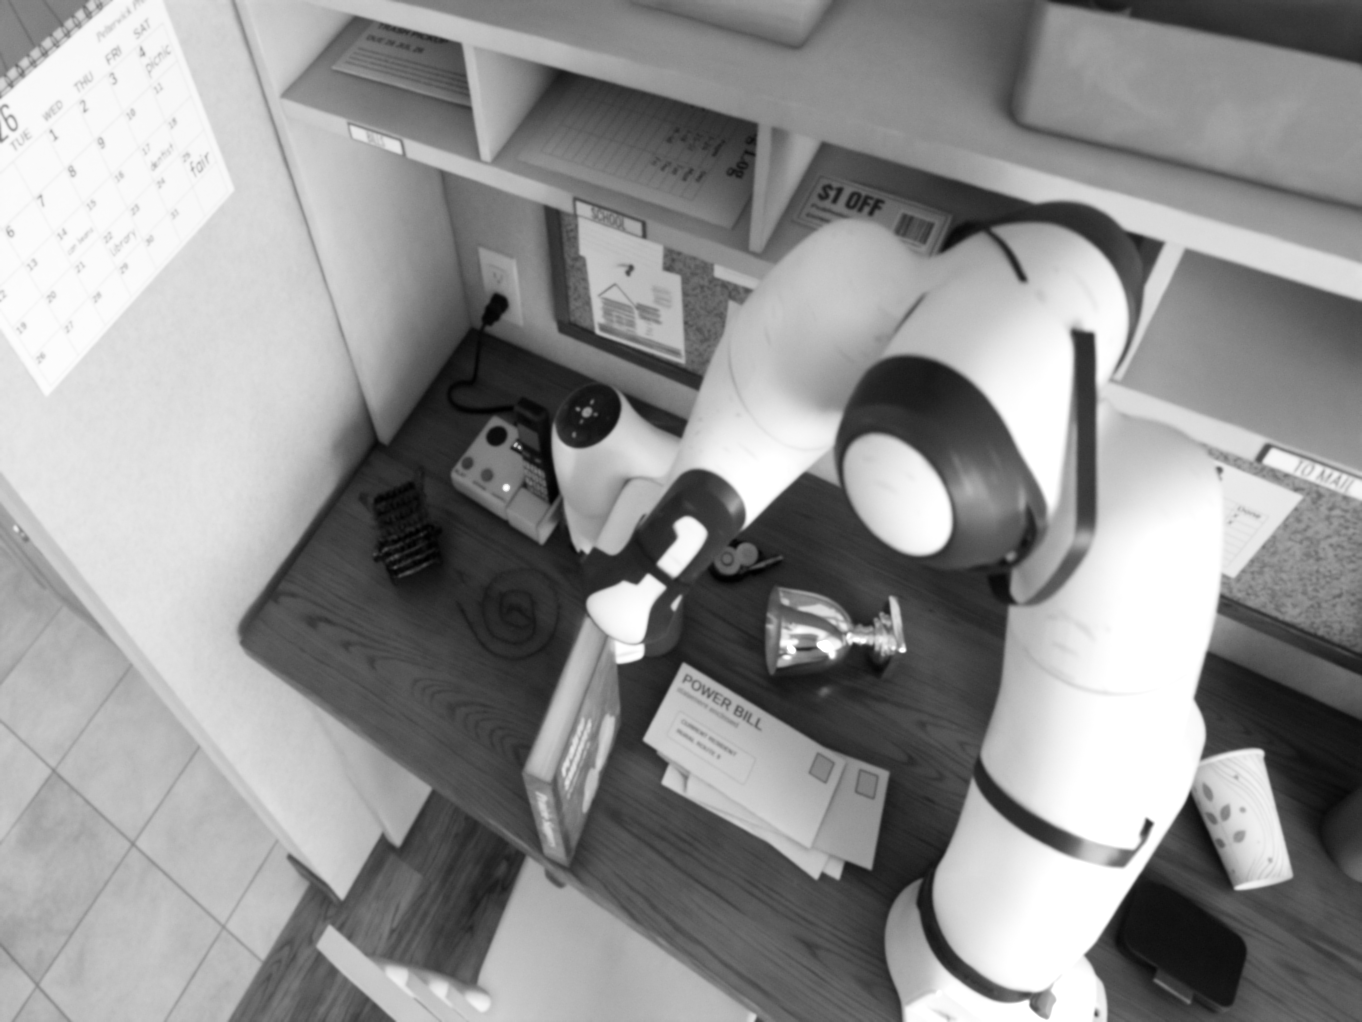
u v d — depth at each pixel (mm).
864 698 1093
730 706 1102
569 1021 1255
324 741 1599
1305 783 968
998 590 534
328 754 1626
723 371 639
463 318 1475
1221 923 898
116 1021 1806
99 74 840
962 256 522
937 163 617
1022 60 580
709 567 1215
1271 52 495
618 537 828
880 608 1148
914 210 759
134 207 919
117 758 2102
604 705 1011
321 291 1220
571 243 1227
